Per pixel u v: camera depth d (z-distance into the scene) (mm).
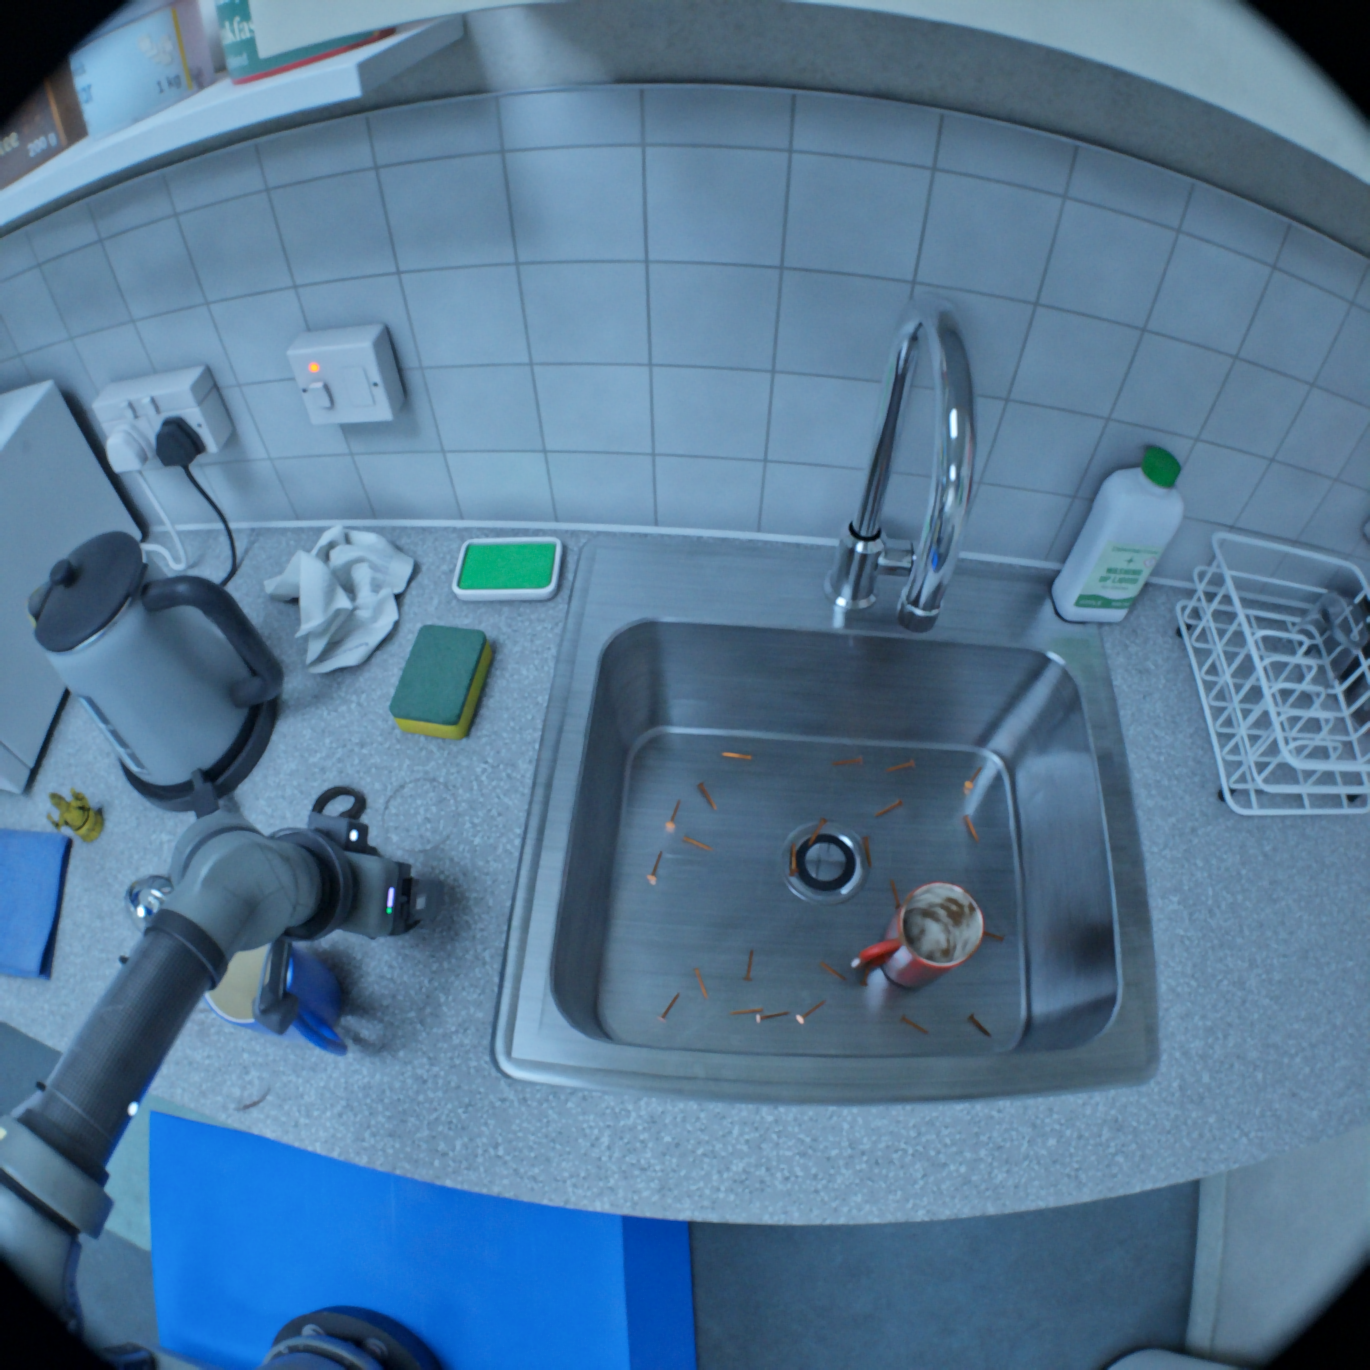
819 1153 485
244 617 540
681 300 566
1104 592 689
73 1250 174
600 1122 499
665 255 532
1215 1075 489
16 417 545
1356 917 548
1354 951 529
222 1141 603
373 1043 523
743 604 737
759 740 858
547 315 583
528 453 713
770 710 828
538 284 558
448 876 598
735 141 446
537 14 369
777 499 741
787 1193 470
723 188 480
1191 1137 463
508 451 712
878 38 371
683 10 367
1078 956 616
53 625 458
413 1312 529
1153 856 599
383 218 501
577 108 428
